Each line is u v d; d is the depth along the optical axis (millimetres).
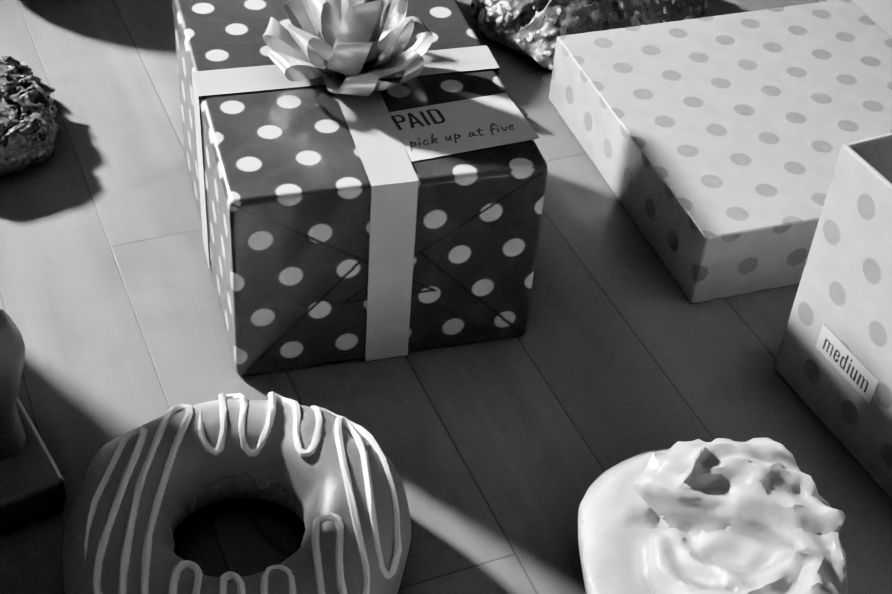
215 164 472
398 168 467
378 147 475
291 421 437
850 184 456
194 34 524
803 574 383
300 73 503
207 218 529
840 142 578
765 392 512
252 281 472
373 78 482
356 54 482
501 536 453
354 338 502
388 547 412
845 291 471
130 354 507
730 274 542
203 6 540
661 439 490
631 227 582
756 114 591
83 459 468
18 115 578
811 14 658
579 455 482
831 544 389
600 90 598
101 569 393
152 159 598
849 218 460
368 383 503
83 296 529
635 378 513
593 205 592
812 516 394
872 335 464
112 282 536
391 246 478
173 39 672
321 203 458
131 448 426
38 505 442
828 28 649
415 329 508
